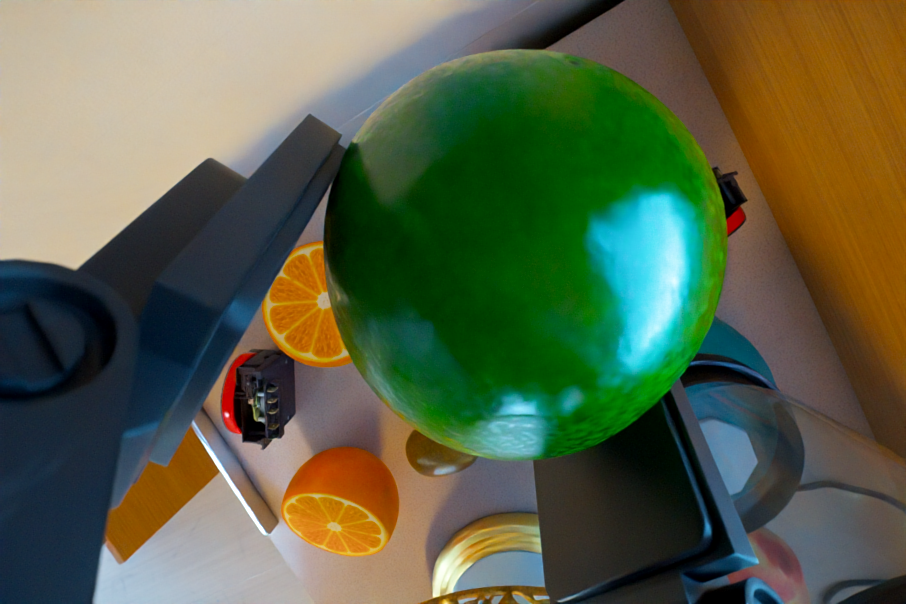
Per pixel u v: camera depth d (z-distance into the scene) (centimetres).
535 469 8.8
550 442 5.7
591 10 40.7
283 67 22.4
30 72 14.1
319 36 21.5
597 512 7.1
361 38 23.8
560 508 7.8
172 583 161.3
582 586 6.6
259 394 38.3
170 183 27.6
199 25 16.5
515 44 38.5
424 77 5.4
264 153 31.5
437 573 43.7
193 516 155.2
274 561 154.9
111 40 14.8
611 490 7.1
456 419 5.4
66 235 26.3
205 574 159.0
